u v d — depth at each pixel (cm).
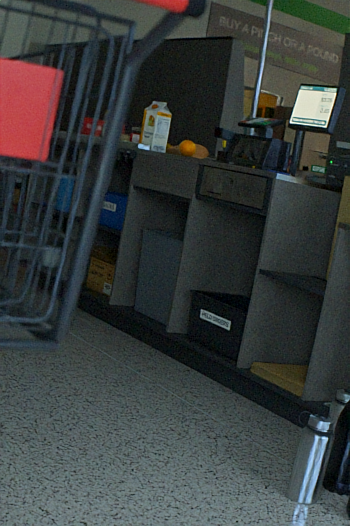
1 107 113.9
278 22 1165.2
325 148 1251.2
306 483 229.7
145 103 835.5
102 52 917.3
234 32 1140.1
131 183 409.5
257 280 323.7
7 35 647.7
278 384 313.1
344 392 265.5
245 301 380.0
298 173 972.1
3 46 648.9
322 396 299.3
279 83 1191.2
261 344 332.3
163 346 390.8
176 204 421.3
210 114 738.3
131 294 424.8
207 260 374.7
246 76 1167.7
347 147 544.5
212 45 737.1
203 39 748.8
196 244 370.5
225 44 719.8
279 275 312.3
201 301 362.4
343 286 290.1
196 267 373.5
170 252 388.8
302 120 375.2
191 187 365.2
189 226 366.8
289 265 327.9
